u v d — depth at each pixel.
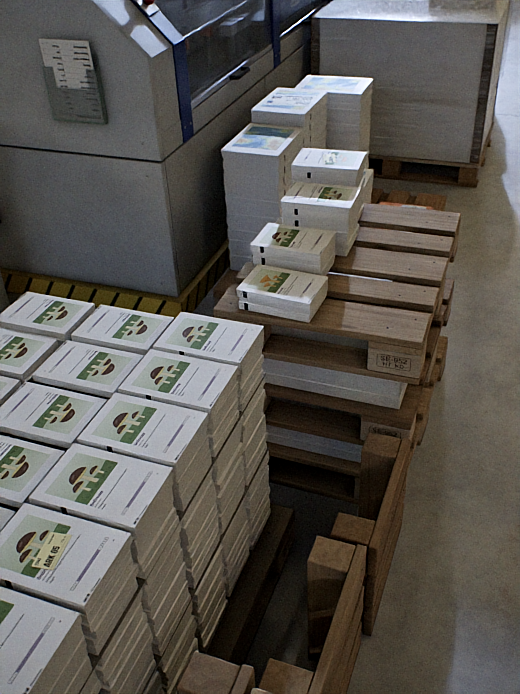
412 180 4.313
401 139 4.219
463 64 3.880
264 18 3.593
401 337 1.955
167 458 1.411
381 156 4.299
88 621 1.191
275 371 2.201
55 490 1.356
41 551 1.243
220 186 3.404
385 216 2.537
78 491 1.352
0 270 3.452
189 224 3.161
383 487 2.070
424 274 2.211
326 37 4.045
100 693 1.320
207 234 3.360
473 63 3.860
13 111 2.936
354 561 1.673
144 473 1.381
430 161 4.210
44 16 2.651
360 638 1.910
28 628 1.125
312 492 2.376
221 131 3.306
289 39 3.931
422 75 3.977
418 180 4.299
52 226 3.208
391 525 1.965
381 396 2.102
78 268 3.294
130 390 1.585
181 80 2.856
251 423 1.825
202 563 1.646
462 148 4.124
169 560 1.471
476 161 4.135
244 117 3.531
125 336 1.789
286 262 2.185
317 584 1.717
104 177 2.959
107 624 1.259
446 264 2.264
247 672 1.341
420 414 2.451
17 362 1.723
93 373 1.674
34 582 1.193
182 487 1.470
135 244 3.098
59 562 1.223
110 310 1.888
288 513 2.129
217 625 1.835
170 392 1.573
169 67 2.761
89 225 3.129
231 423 1.677
